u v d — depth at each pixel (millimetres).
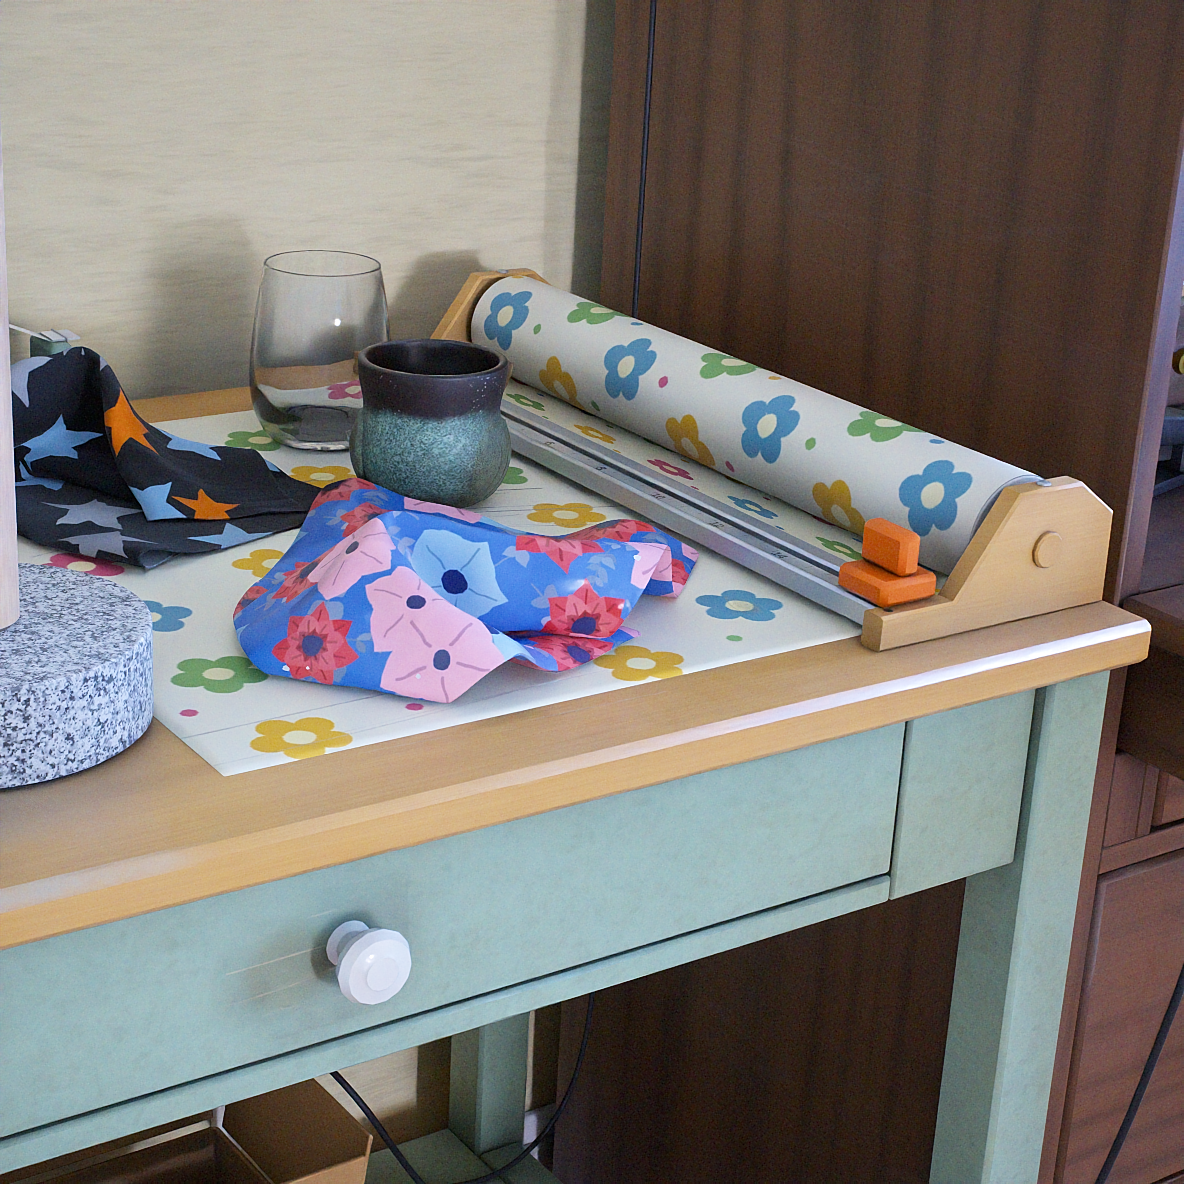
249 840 828
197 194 1368
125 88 1321
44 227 1320
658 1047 1601
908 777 1049
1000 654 1033
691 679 987
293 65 1377
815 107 1306
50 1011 824
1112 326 1146
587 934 964
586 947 966
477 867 917
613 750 916
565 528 1165
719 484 1241
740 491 1231
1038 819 1100
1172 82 1090
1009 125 1182
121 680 872
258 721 921
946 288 1240
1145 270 1122
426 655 939
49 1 1279
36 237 1319
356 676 947
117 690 871
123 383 1380
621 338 1298
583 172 1521
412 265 1469
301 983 885
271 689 953
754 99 1350
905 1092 1380
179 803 849
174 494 1140
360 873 884
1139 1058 1316
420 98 1433
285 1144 1378
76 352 1178
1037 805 1098
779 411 1184
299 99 1386
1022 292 1193
